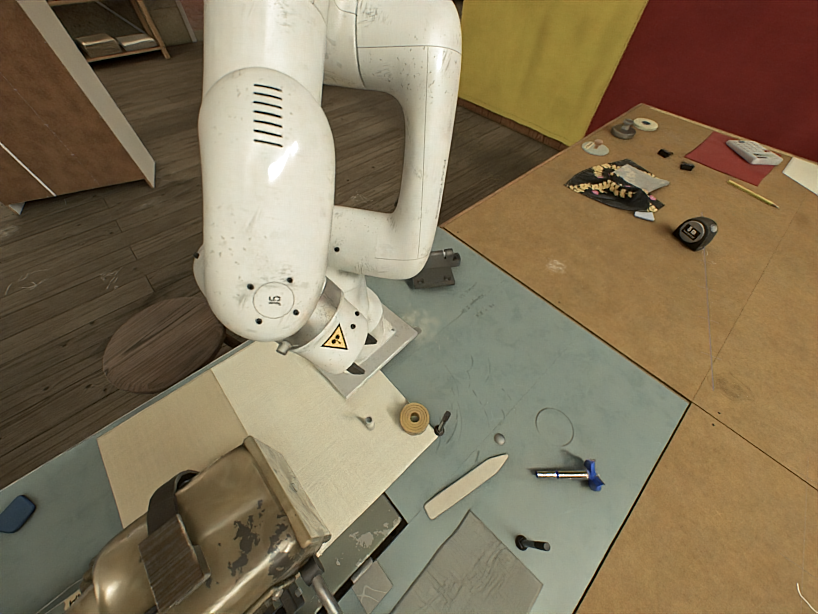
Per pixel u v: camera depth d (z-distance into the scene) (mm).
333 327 285
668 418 524
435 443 491
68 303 1608
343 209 364
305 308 211
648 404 537
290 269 194
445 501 442
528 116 2641
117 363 841
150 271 1750
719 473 476
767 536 431
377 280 686
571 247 766
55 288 1662
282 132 171
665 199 896
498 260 733
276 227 183
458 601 383
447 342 599
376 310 532
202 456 470
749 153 1027
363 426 502
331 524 425
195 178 2289
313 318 260
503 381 555
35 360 1419
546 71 2358
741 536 430
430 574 397
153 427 493
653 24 1816
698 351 602
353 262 361
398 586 390
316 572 261
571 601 387
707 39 1697
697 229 742
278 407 516
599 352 595
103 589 197
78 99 1724
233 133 164
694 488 463
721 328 635
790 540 429
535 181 932
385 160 2505
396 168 2440
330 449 481
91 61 3336
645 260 746
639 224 826
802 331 636
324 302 266
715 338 621
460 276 700
